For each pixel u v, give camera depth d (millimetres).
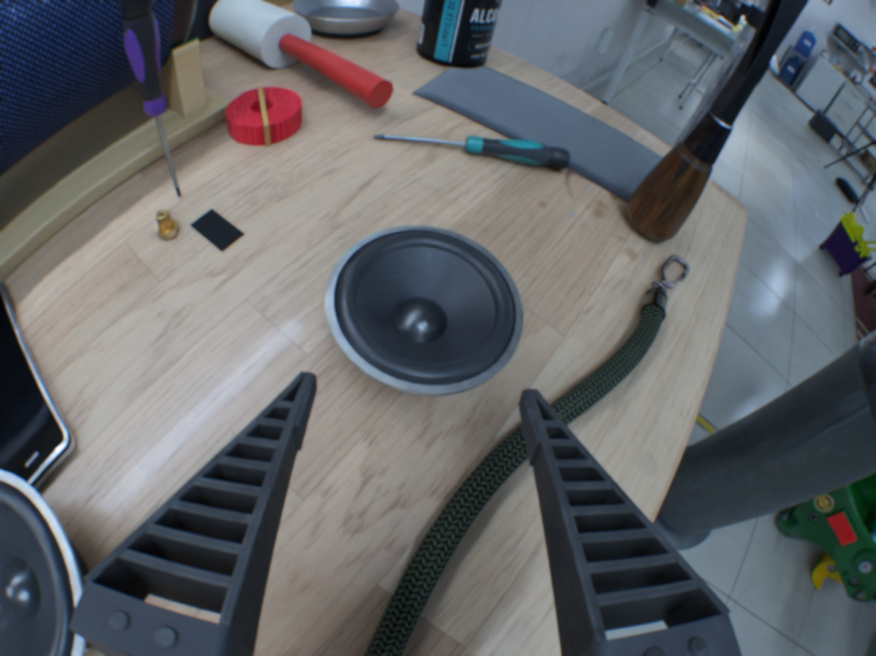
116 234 203
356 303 168
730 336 1425
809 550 1030
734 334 1435
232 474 101
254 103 255
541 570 160
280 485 102
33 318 169
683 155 217
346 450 173
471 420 189
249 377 180
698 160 212
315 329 197
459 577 155
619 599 75
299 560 148
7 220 180
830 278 1866
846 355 551
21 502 98
